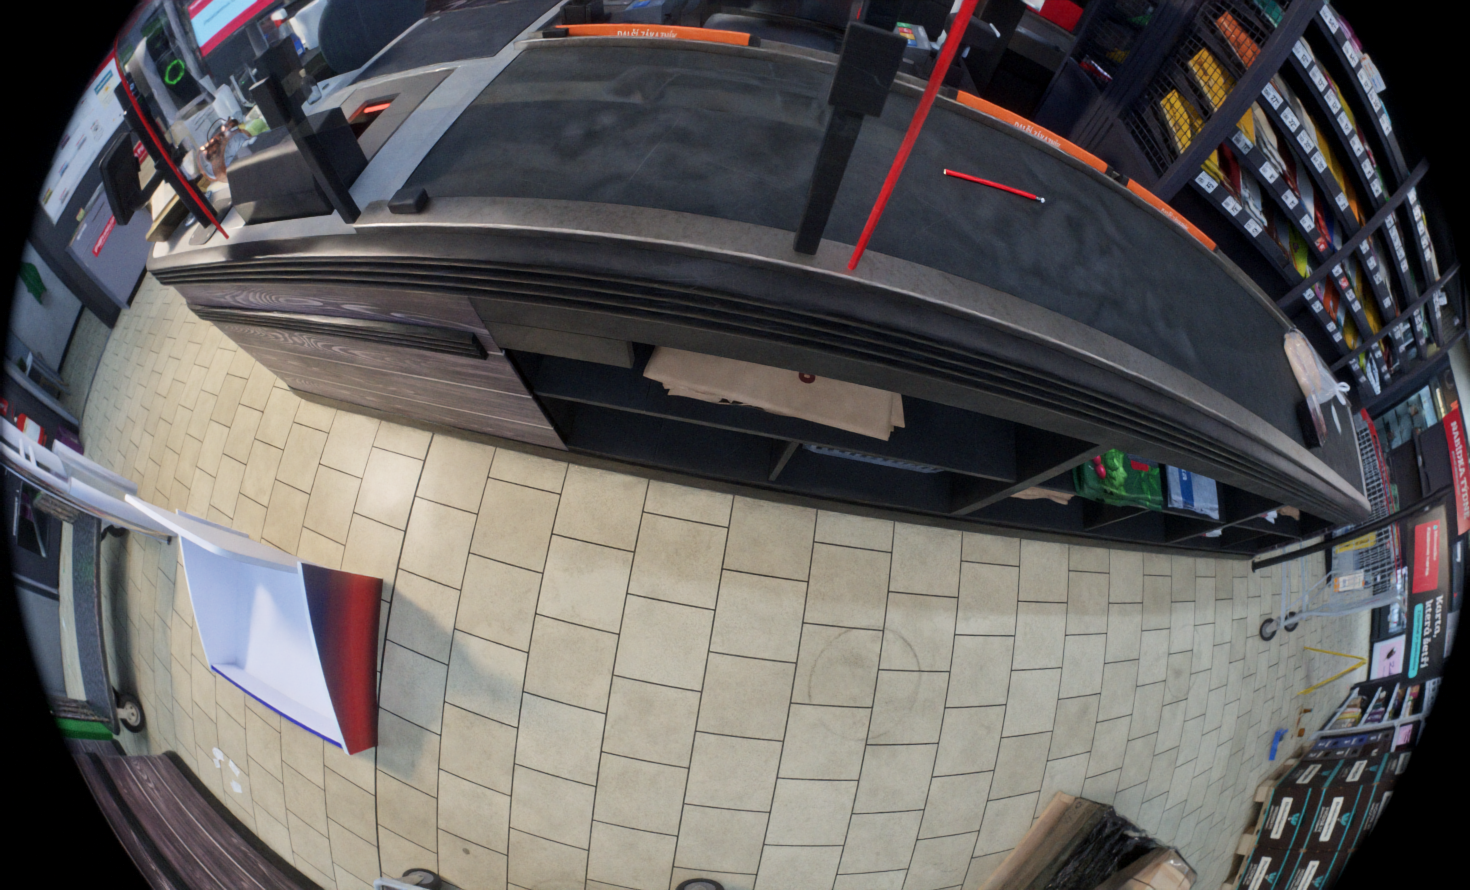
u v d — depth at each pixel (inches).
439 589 41.30
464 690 38.19
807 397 32.79
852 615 45.31
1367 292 19.96
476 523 44.16
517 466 46.69
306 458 43.19
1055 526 46.39
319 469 43.09
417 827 31.07
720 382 32.17
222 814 19.17
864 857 35.98
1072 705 43.13
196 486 37.97
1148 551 49.69
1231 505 36.18
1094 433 23.82
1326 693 42.14
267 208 16.52
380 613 39.22
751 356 23.39
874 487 45.69
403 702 36.38
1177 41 19.15
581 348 25.08
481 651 39.90
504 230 17.38
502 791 34.95
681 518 46.90
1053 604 47.43
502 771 35.79
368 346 28.30
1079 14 71.47
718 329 20.29
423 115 20.97
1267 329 26.27
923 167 22.42
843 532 48.11
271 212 16.93
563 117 21.15
